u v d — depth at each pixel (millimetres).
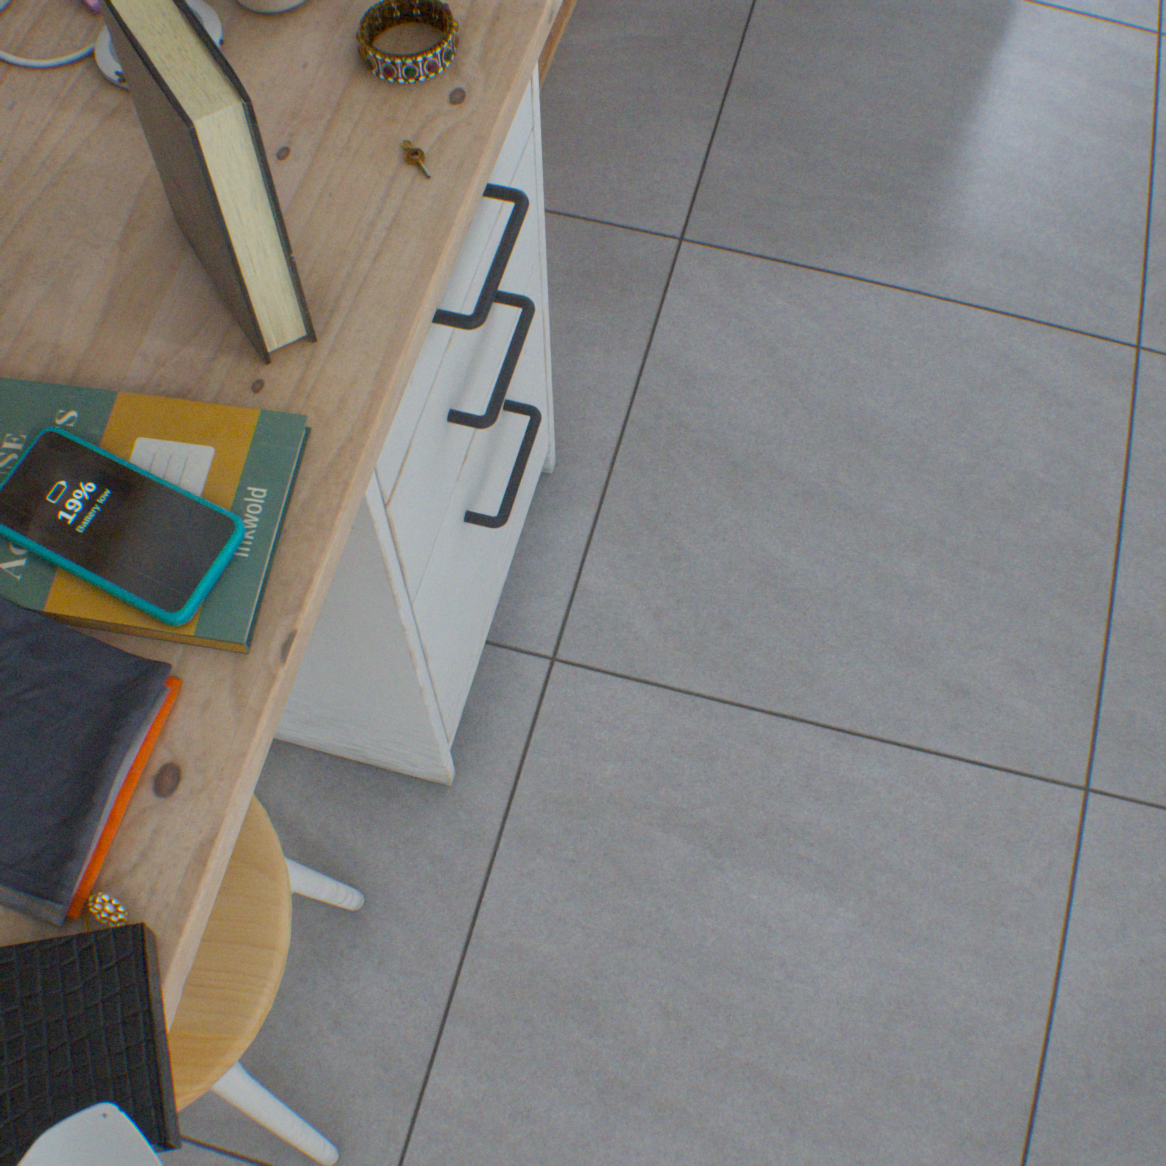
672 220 1889
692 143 1947
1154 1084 1421
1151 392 1780
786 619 1647
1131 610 1651
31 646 814
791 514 1704
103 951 726
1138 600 1657
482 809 1553
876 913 1504
